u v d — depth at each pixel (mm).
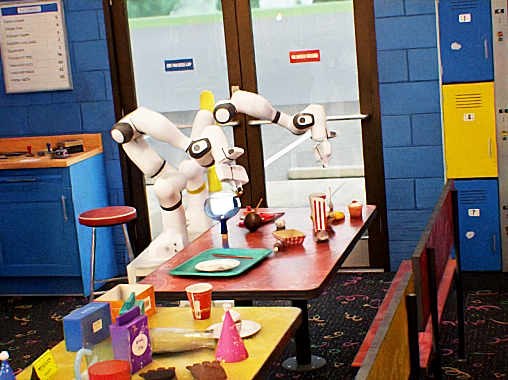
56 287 6827
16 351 5754
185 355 3205
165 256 4826
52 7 6952
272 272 4090
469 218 6050
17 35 7060
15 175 6673
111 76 6947
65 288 6811
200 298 3520
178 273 4124
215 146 4551
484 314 5696
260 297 3859
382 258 6750
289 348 5417
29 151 6858
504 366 4906
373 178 6658
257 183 6870
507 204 5979
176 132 4687
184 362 3143
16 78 7127
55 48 7006
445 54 5898
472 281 6151
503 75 5840
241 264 4242
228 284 3971
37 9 6983
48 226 6680
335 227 4781
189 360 3157
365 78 6543
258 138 6806
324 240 4537
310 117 5205
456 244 4928
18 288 6904
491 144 5932
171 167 4853
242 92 5206
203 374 2982
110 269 7115
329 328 5685
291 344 5477
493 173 5962
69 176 6571
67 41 6976
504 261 6049
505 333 5361
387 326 2939
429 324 4204
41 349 5752
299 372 5059
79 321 3297
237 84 6770
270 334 3336
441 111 5968
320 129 5213
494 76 5854
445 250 4569
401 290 3277
